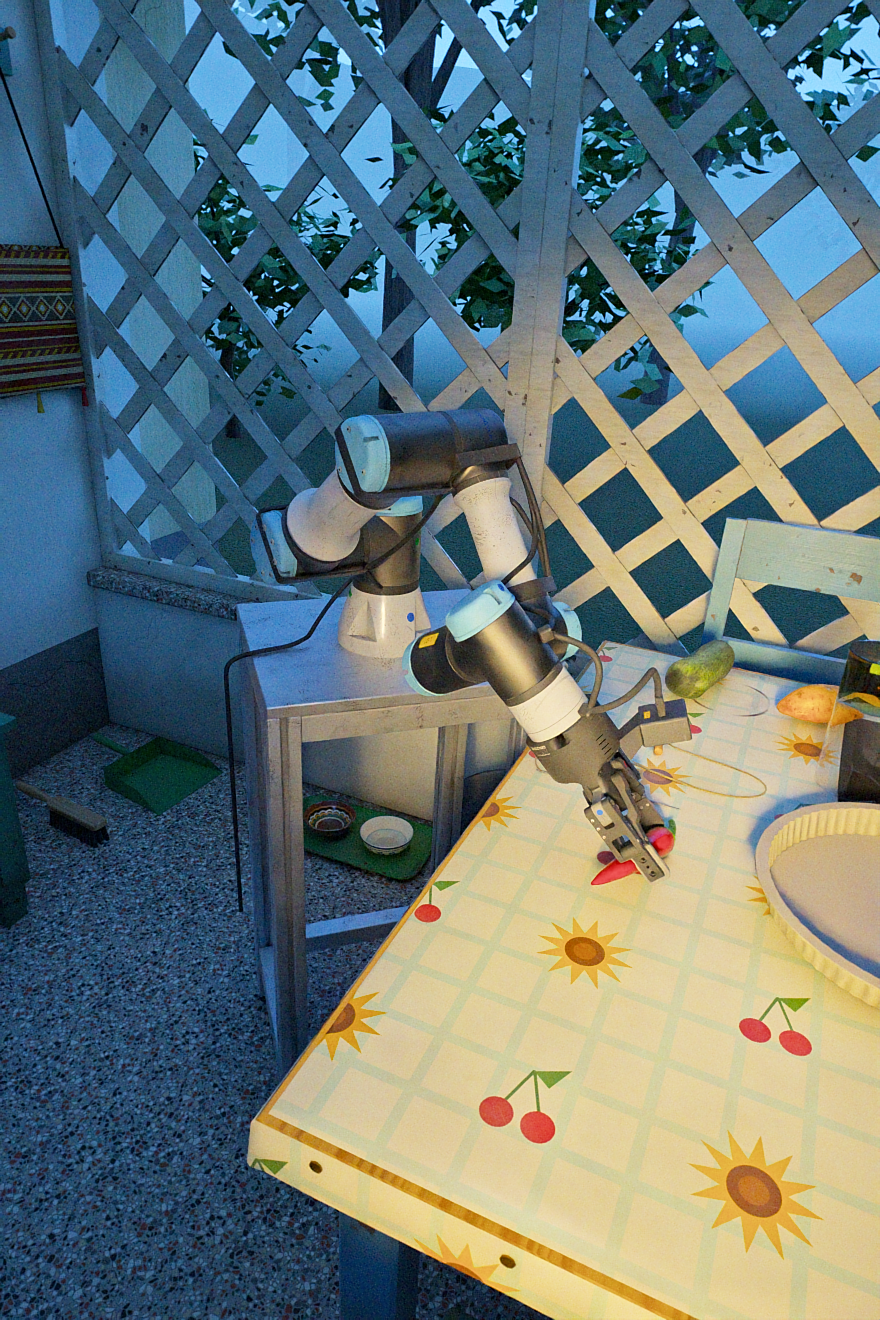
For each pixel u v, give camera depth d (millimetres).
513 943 710
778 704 1087
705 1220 511
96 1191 1246
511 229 1570
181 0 2125
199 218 5257
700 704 1121
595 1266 485
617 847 740
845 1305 472
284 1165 559
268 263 5019
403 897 1851
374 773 2116
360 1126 554
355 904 1824
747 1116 575
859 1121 576
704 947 718
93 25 1915
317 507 939
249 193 1744
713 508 1607
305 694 1024
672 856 827
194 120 1734
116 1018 1524
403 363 7544
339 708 1019
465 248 1616
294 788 1047
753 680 1197
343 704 1019
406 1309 687
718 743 1031
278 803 1049
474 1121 562
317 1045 611
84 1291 1127
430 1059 603
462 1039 620
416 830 2059
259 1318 1109
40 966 1624
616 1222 507
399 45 1532
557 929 728
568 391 1636
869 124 1303
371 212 1656
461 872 789
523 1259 494
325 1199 552
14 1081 1401
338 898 1838
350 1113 562
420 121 1558
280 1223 1218
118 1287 1133
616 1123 566
